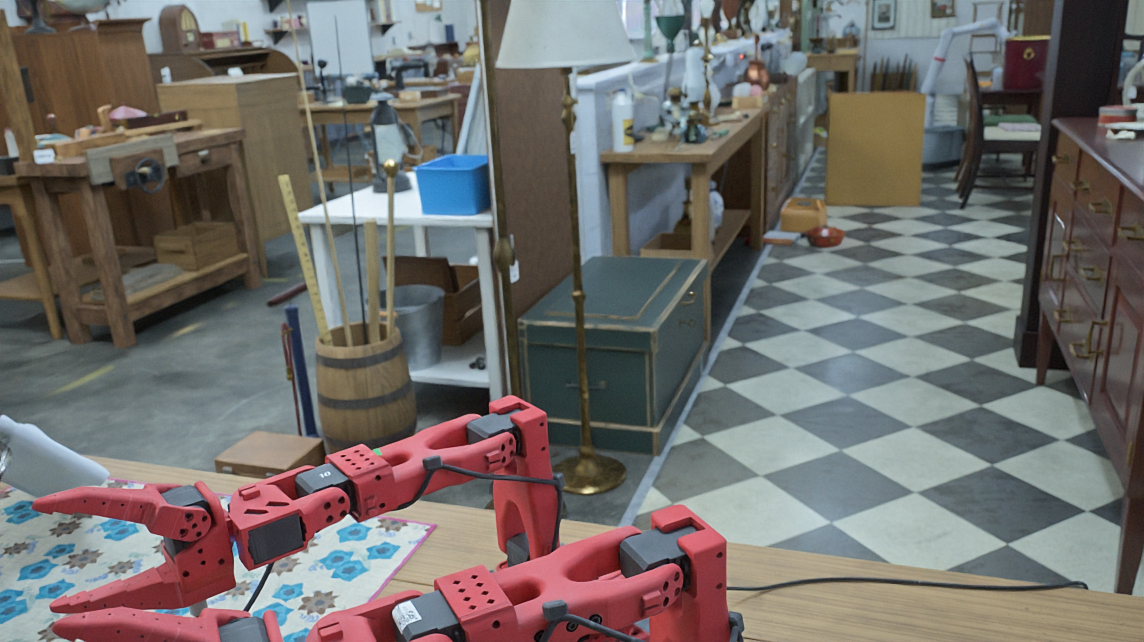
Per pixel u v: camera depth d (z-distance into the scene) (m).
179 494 0.560
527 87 2.954
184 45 7.957
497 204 2.262
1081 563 2.201
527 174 2.997
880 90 11.995
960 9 11.815
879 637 0.855
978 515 2.426
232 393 3.508
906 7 11.997
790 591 0.928
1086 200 2.472
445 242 5.663
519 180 2.935
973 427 2.913
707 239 3.539
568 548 0.524
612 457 2.848
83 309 4.094
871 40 12.273
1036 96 6.534
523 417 0.683
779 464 2.750
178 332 4.249
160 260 4.567
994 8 11.687
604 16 2.217
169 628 0.404
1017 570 2.189
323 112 6.642
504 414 0.702
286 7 9.844
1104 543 2.275
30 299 4.234
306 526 0.573
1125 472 1.932
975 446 2.792
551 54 2.185
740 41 5.866
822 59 8.737
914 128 5.779
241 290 4.873
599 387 2.800
